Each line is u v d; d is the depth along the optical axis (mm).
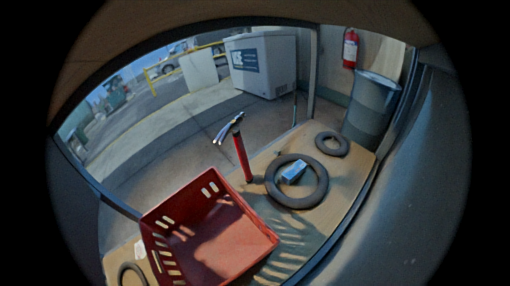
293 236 444
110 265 272
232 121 409
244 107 1596
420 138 212
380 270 101
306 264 373
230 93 1993
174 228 488
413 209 125
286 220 492
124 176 1038
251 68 1482
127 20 62
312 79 743
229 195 591
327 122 1234
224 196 591
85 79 114
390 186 314
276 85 1508
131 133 1717
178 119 1660
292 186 594
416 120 283
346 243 352
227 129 389
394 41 526
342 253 309
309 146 749
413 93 302
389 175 386
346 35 789
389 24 132
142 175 1023
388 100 574
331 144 739
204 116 1583
